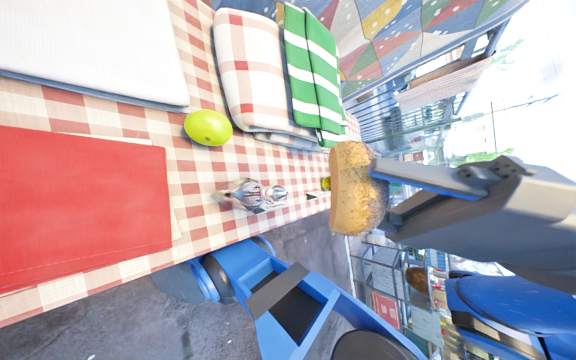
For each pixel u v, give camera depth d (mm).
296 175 411
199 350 808
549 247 81
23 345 474
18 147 129
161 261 195
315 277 276
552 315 146
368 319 227
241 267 313
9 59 119
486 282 199
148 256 187
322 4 339
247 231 288
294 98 267
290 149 402
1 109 129
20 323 474
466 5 367
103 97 169
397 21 389
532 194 67
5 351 454
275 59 268
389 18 357
